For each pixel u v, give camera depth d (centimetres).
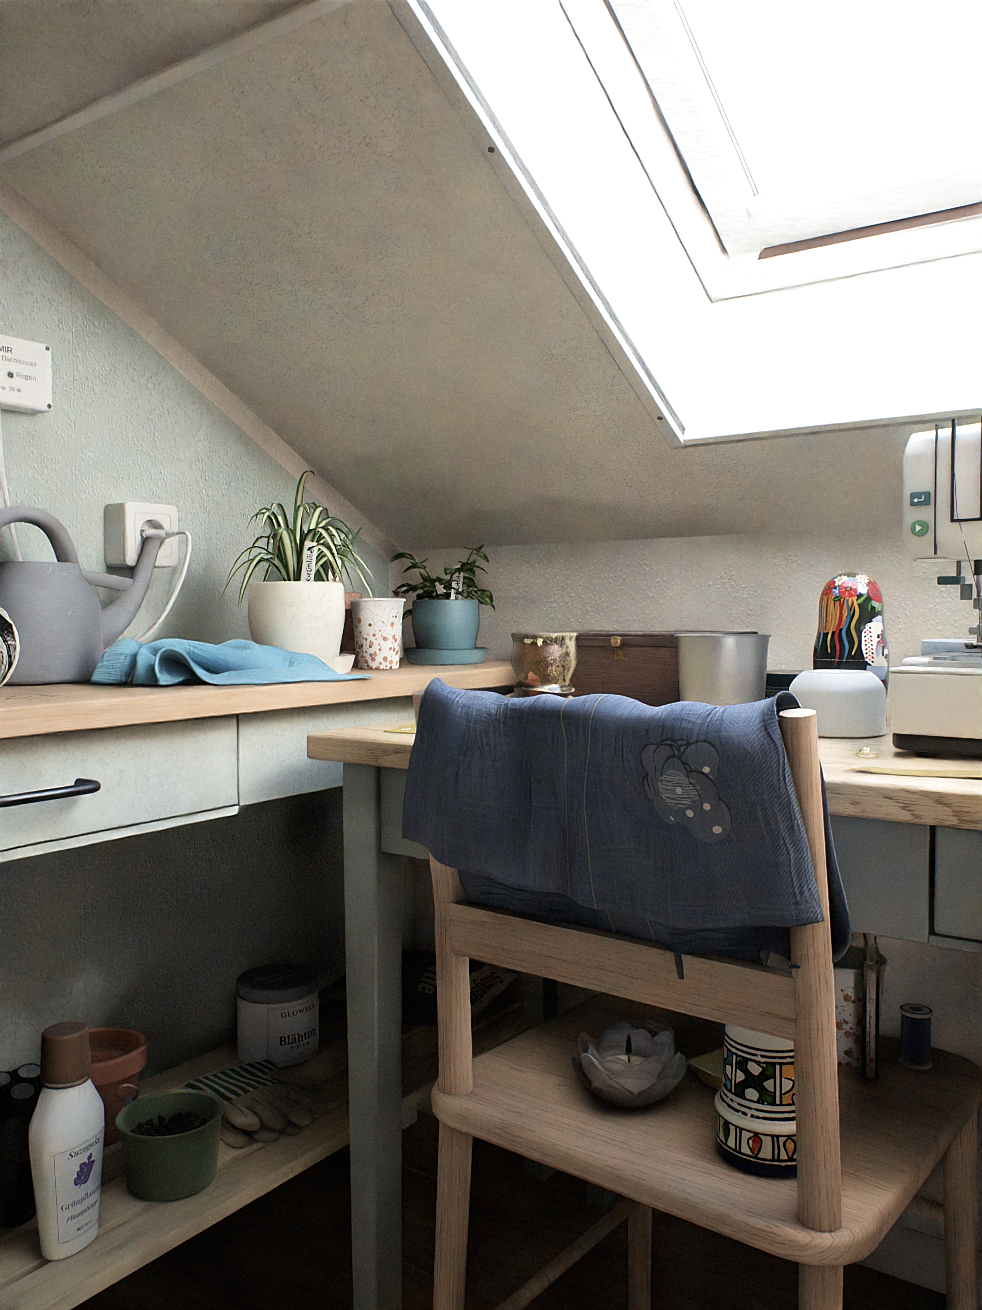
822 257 133.8
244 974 150.0
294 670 120.8
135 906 142.2
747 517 144.5
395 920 114.4
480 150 101.2
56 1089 101.5
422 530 175.7
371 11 91.1
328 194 112.3
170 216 122.8
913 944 137.3
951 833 78.6
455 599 156.9
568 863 81.0
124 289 138.4
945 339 121.5
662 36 117.1
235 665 120.7
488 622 174.8
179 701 103.4
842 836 83.5
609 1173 82.0
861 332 128.4
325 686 119.7
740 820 70.7
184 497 147.3
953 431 92.2
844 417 121.7
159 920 145.4
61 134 114.0
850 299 131.7
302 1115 127.3
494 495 158.7
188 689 109.0
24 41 105.4
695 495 143.3
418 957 164.8
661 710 75.3
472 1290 137.6
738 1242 147.7
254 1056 144.4
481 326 124.5
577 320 118.8
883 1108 91.1
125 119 111.0
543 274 113.8
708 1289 137.5
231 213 119.3
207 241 124.9
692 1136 86.5
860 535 139.2
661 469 140.1
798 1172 74.1
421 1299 135.8
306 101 101.9
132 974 142.0
